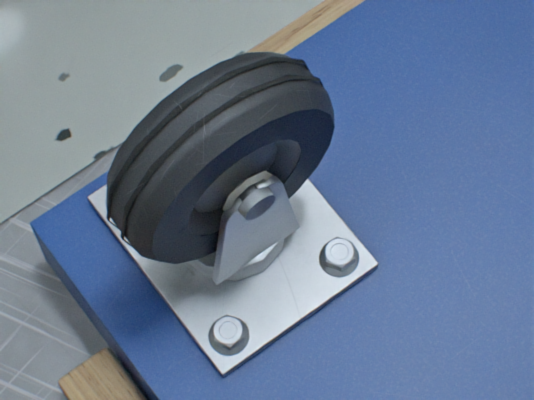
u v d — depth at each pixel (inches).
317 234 26.72
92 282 26.70
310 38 28.53
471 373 25.84
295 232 26.74
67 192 29.31
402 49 28.38
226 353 25.82
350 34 28.54
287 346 26.13
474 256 26.69
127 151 22.75
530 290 26.41
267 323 26.08
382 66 28.25
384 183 27.30
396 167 27.42
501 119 27.75
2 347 28.09
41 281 28.59
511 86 28.01
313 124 23.68
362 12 28.72
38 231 27.11
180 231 23.64
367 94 28.02
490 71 28.15
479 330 26.15
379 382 25.83
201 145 22.22
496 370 25.85
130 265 26.80
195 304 26.26
